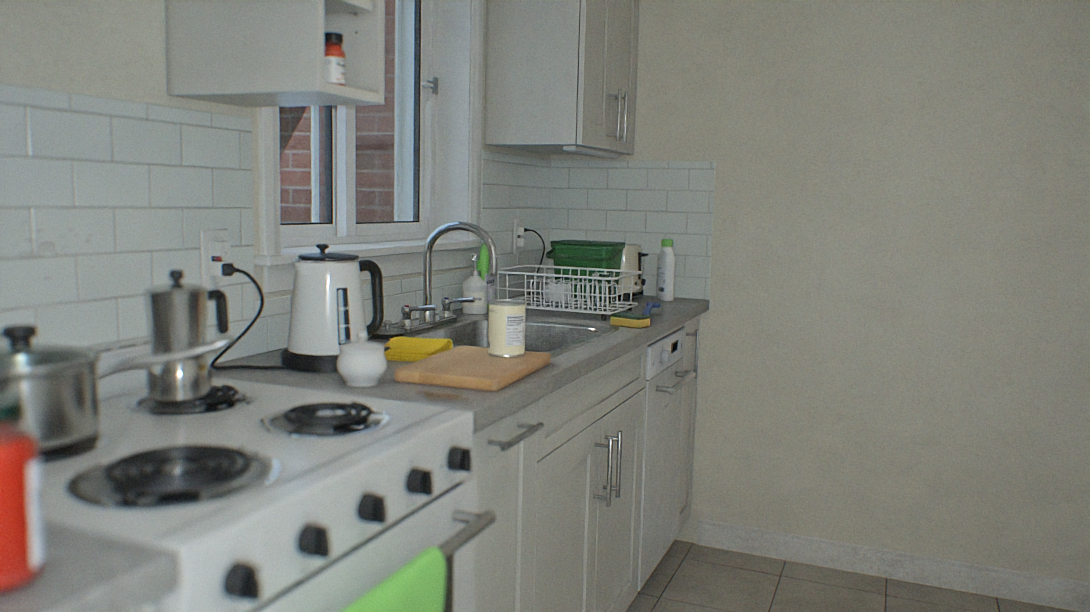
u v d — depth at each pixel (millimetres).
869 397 2897
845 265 2884
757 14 2909
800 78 2878
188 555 822
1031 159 2647
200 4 1501
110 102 1436
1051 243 2649
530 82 2648
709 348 3087
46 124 1332
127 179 1478
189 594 827
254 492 973
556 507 1867
